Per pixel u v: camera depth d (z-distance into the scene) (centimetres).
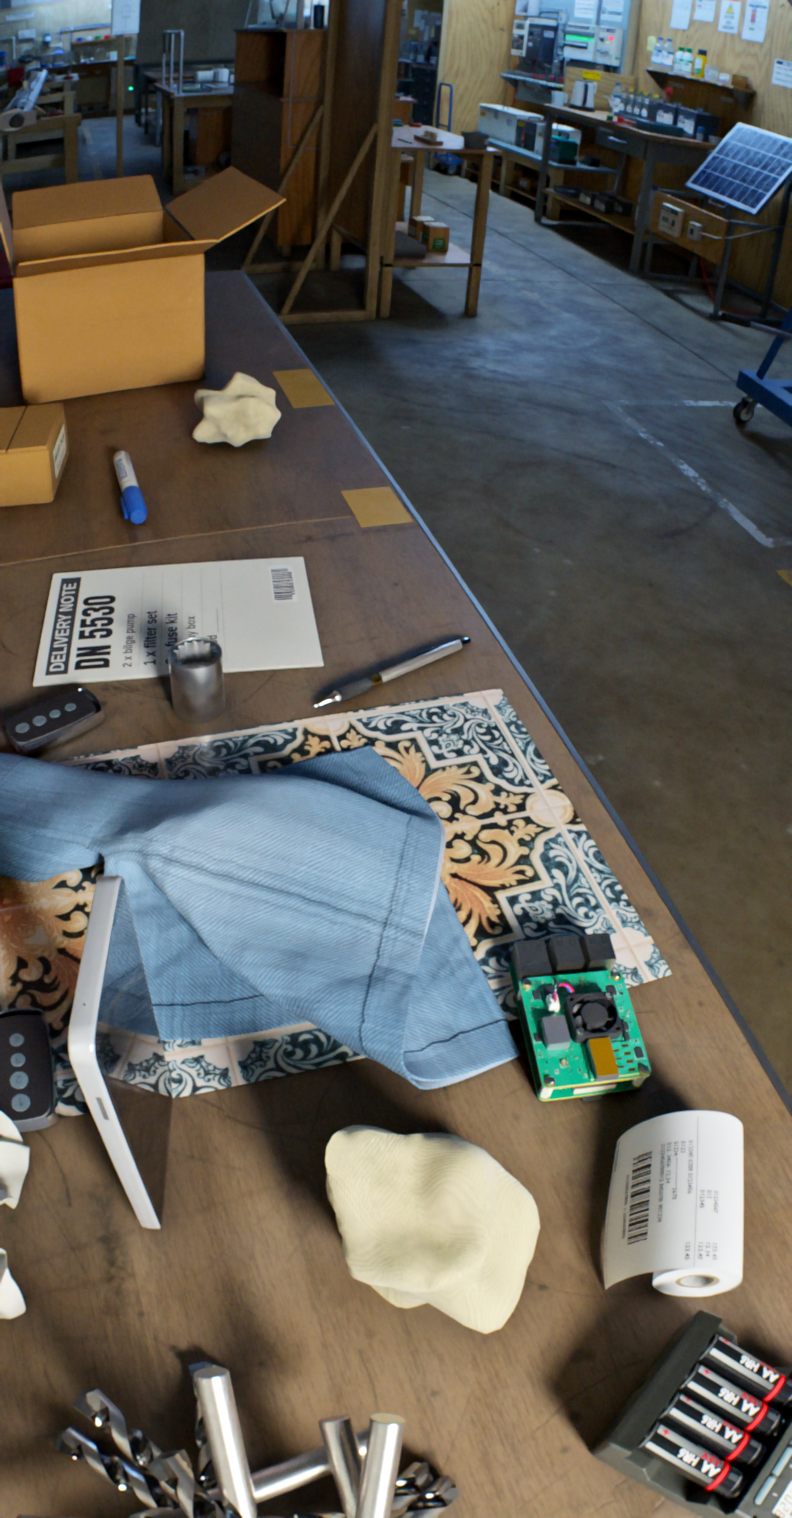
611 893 57.5
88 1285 37.9
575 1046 47.8
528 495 288.0
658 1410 32.3
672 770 202.3
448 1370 36.5
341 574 80.9
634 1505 31.6
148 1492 30.1
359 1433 30.7
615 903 56.9
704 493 301.7
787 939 170.4
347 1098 46.6
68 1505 29.8
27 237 116.2
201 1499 26.9
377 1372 36.3
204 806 54.4
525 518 277.0
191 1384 35.0
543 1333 38.0
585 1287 39.7
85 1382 34.3
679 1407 32.4
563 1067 46.9
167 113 644.5
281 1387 35.4
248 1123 45.1
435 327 403.9
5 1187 40.7
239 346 121.5
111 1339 36.1
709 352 418.6
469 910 55.9
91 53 1123.8
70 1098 44.8
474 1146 38.6
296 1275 39.5
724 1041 50.2
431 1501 30.9
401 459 299.8
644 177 483.0
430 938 53.6
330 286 445.2
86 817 55.0
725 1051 49.7
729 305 494.0
